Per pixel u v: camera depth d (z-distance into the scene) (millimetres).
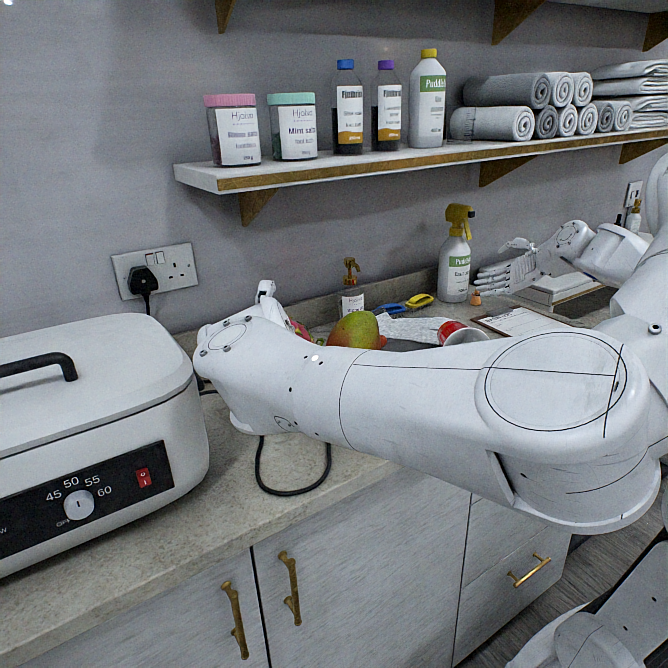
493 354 289
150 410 554
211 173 706
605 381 239
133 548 578
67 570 554
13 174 749
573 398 240
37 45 711
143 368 578
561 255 978
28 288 814
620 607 775
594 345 258
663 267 280
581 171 1560
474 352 302
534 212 1500
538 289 1258
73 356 602
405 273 1286
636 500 261
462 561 994
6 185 749
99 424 523
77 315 872
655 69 1250
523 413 247
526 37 1231
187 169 789
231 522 610
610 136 1177
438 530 896
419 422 290
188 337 972
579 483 245
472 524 962
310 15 914
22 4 687
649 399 233
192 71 836
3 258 780
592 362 251
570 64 1356
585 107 1114
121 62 775
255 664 732
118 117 800
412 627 974
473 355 300
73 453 515
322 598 768
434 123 945
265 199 841
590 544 1580
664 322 254
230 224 971
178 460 598
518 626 1343
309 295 1139
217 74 860
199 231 941
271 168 738
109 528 575
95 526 562
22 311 821
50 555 545
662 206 353
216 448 744
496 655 1275
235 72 876
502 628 1339
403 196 1191
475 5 1112
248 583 660
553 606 1392
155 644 605
